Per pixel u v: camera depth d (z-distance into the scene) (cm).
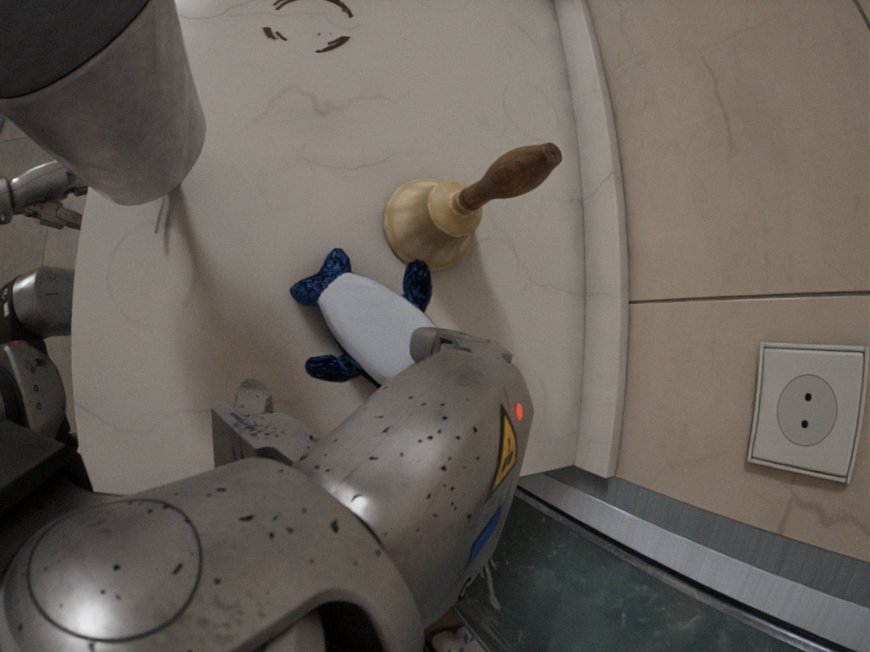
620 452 34.4
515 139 34.9
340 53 27.9
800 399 17.0
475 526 8.4
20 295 27.2
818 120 14.0
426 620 7.4
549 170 17.4
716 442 24.2
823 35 10.9
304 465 7.3
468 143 32.9
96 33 5.9
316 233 28.0
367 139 29.3
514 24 35.3
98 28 5.9
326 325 26.1
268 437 10.5
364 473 7.0
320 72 27.4
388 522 6.2
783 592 14.7
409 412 8.5
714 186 24.4
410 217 28.1
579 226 38.1
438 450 7.6
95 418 21.1
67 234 77.5
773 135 18.1
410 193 29.0
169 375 23.8
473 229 27.0
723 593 19.7
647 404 31.8
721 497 22.8
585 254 38.2
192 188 24.1
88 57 6.0
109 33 6.1
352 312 24.7
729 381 23.7
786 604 14.0
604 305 35.6
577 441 38.3
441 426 8.1
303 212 27.6
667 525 27.4
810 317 17.1
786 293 19.0
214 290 25.2
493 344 16.8
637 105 31.1
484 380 10.0
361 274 29.5
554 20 38.0
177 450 23.9
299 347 27.7
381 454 7.5
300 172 27.3
